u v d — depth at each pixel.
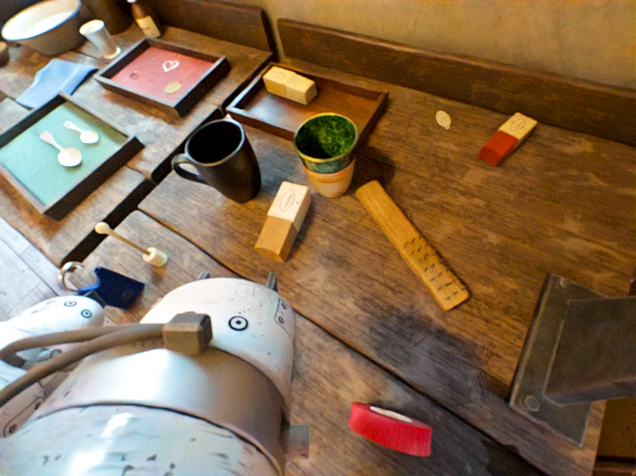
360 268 0.362
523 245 0.347
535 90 0.396
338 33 0.492
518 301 0.319
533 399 0.259
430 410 0.284
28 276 1.486
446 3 0.395
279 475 0.079
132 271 0.407
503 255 0.345
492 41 0.401
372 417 0.231
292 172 0.451
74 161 0.519
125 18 0.745
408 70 0.474
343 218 0.400
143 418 0.062
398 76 0.493
